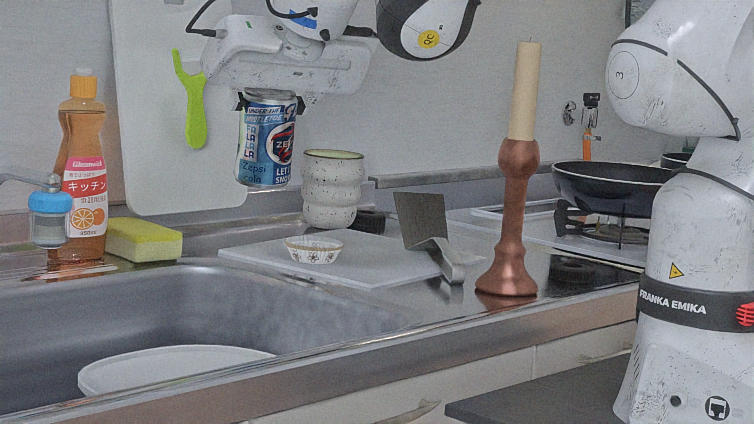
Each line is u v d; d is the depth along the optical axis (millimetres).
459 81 2262
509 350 1506
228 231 1851
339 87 1648
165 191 1734
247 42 1535
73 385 1525
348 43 1610
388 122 2143
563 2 2453
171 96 1749
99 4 1689
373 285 1581
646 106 1224
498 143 2375
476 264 1762
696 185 1290
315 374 1267
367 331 1505
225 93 1819
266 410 1224
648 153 2774
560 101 2499
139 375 1535
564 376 1468
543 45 2428
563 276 1704
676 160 2188
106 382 1494
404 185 2161
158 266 1618
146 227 1653
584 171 2105
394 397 1388
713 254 1272
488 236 1952
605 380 1465
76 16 1667
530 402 1365
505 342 1496
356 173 1899
